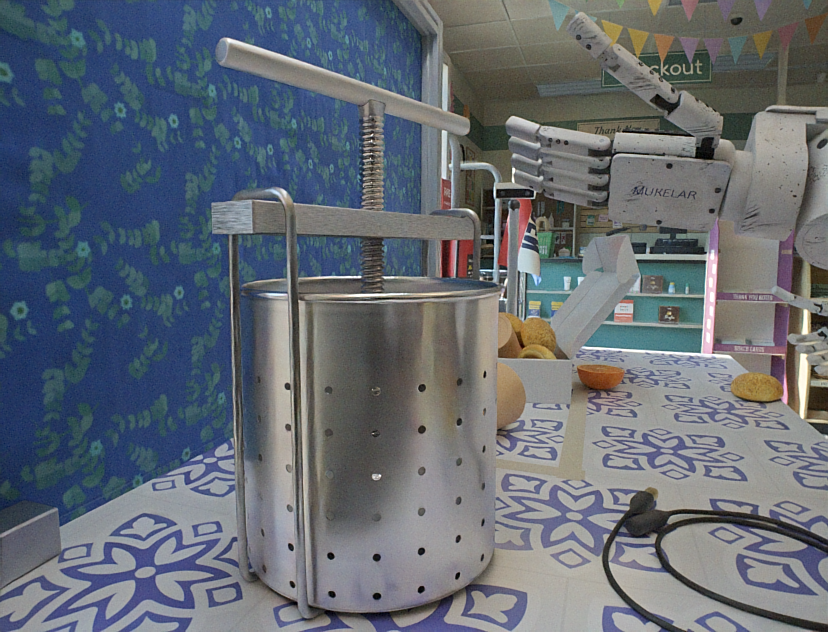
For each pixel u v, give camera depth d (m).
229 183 0.615
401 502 0.318
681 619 0.321
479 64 5.676
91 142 0.440
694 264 4.642
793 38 4.736
